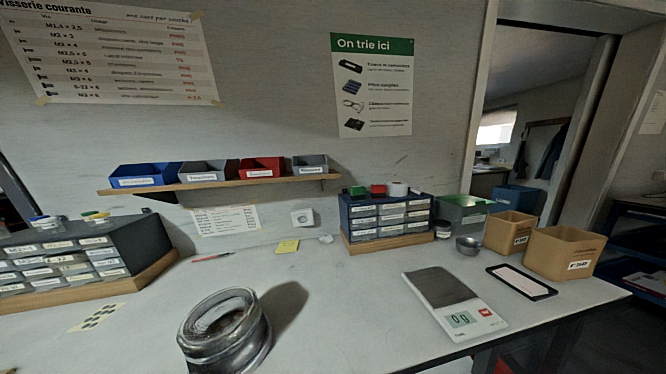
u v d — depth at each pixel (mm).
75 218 520
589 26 819
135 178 403
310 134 596
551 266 426
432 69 623
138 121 488
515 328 327
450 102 673
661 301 949
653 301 972
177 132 514
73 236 403
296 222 635
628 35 886
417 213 602
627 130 927
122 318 384
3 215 1938
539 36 1049
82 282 442
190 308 402
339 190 678
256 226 645
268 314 378
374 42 556
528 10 703
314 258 570
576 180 1123
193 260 577
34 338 349
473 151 749
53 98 437
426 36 587
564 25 804
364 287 441
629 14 751
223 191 588
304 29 509
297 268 525
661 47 813
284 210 653
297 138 591
